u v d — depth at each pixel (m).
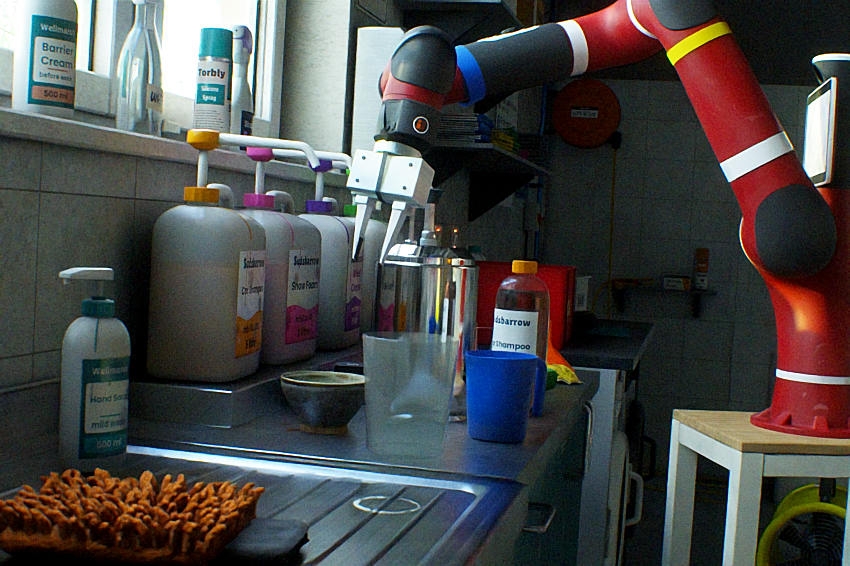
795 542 3.538
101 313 1.265
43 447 1.358
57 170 1.450
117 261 1.618
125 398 1.288
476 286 1.941
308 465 1.345
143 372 1.677
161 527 0.916
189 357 1.596
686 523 1.996
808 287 1.850
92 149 1.515
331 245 2.092
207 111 1.974
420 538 1.078
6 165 1.341
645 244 5.911
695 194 5.845
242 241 1.615
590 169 5.967
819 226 1.663
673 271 5.881
